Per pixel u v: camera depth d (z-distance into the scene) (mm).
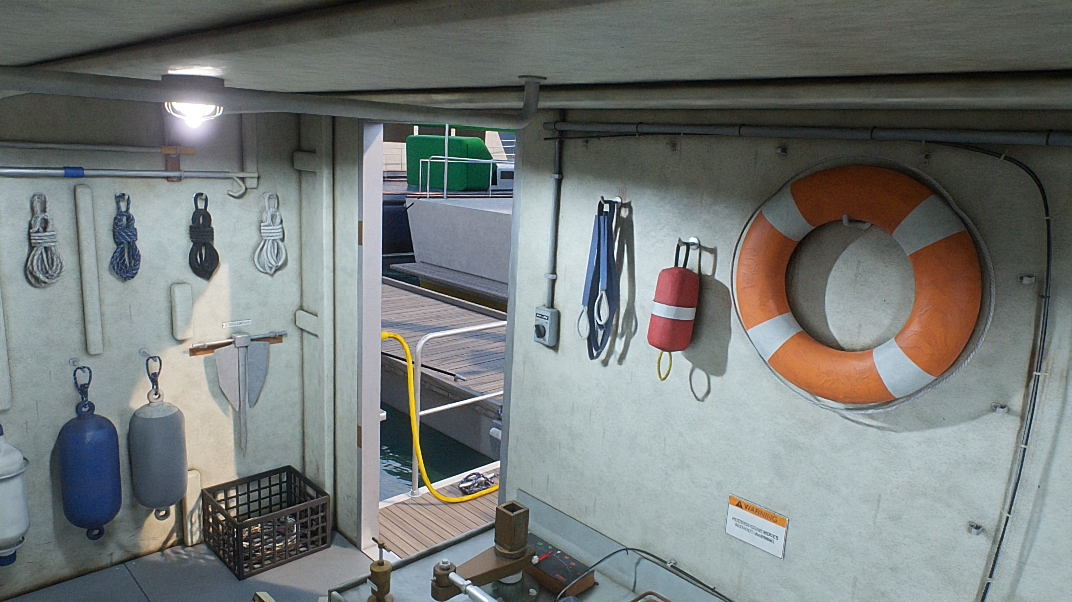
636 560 2080
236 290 3214
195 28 843
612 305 1987
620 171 1975
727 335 1789
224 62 900
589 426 2164
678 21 630
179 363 3103
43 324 2727
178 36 926
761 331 1626
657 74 1059
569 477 2250
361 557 3235
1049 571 1348
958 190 1388
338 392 3277
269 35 718
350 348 3154
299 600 2913
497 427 4997
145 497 2923
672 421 1940
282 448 3521
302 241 3370
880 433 1545
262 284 3292
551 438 2290
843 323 1577
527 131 2217
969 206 1378
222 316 3193
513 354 2378
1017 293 1337
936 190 1416
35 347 2723
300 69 1302
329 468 3358
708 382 1844
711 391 1841
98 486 2759
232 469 3363
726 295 1779
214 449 3284
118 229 2802
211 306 3151
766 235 1591
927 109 1412
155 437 2875
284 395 3474
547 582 2068
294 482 3491
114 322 2895
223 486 3298
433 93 1590
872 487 1570
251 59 848
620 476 2096
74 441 2696
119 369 2942
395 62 1094
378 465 3258
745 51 784
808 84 989
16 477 2594
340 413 3285
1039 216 1300
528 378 2338
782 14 575
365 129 2893
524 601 1986
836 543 1644
